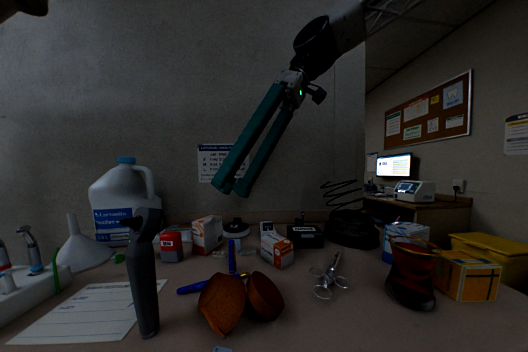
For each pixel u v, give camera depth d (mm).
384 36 1319
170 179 538
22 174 511
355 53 526
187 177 541
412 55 1535
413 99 1621
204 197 550
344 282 250
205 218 372
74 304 205
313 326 178
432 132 1449
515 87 900
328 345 156
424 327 168
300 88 331
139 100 508
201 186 546
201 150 532
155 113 515
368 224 365
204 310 162
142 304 158
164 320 187
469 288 193
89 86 495
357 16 266
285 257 292
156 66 501
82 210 534
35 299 199
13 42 466
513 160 938
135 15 481
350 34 292
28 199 520
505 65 934
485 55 1031
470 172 1179
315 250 359
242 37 504
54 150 509
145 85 505
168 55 499
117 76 497
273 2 497
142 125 517
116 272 283
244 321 186
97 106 503
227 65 511
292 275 272
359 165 563
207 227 344
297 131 543
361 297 217
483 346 141
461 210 1176
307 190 565
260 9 498
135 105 509
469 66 1134
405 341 155
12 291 183
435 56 1378
